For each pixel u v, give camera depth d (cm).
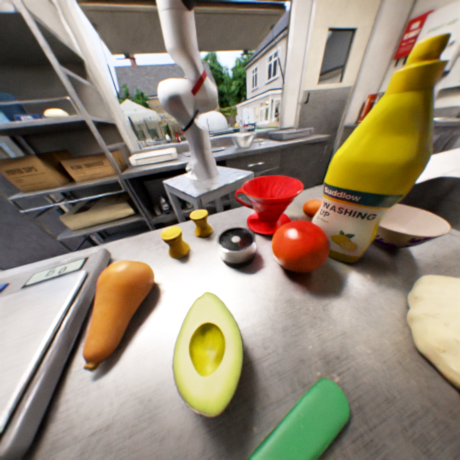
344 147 16.0
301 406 11.2
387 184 14.2
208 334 14.9
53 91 107.3
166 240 24.5
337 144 217.0
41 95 106.6
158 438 11.3
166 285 22.7
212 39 146.2
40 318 16.7
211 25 128.9
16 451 10.5
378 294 18.0
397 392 11.8
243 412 11.9
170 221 171.2
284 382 12.9
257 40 159.1
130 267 18.5
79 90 110.9
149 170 106.6
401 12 149.8
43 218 143.0
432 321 12.9
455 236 23.9
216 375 11.3
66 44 84.3
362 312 16.6
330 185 18.3
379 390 12.0
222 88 2052.5
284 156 138.5
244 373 13.7
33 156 92.2
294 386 12.7
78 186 101.3
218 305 16.1
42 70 100.8
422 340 12.8
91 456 11.0
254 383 13.1
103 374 14.8
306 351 14.5
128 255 29.6
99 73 109.5
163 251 29.3
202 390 10.7
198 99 56.0
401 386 12.0
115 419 12.3
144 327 18.0
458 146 127.2
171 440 11.2
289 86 154.8
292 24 127.7
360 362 13.4
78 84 109.2
